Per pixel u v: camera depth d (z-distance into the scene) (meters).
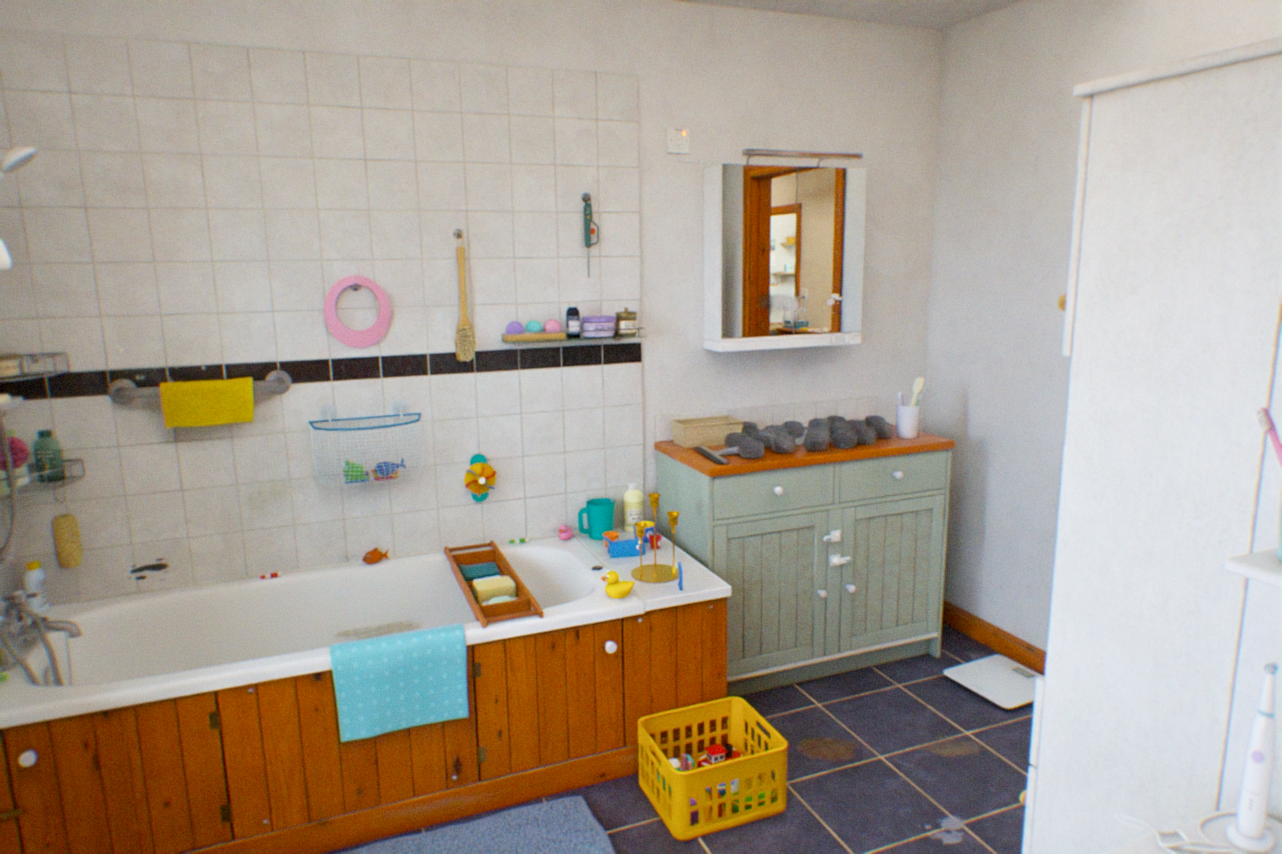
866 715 2.832
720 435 3.049
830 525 2.937
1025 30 2.924
